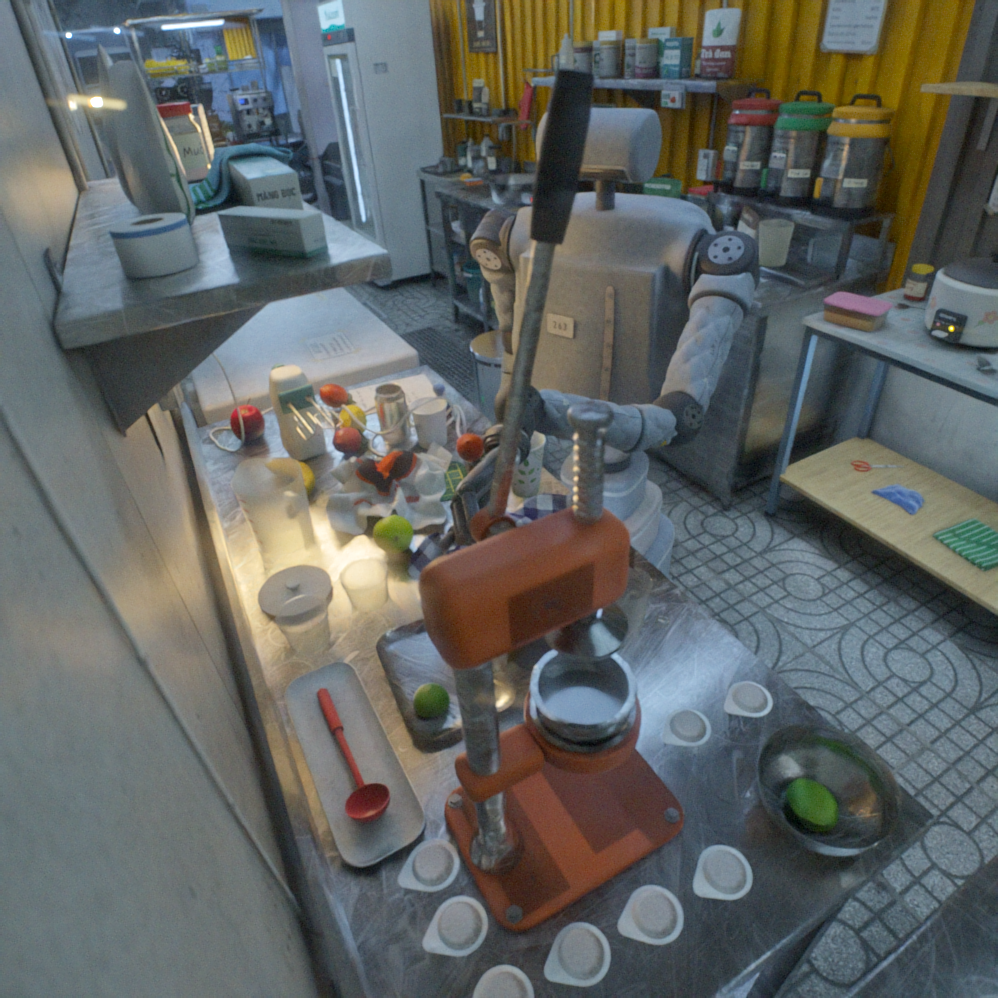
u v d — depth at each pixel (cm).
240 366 178.4
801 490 227.7
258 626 96.7
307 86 643.2
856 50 206.7
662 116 297.1
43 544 28.8
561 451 293.7
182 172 64.7
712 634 90.5
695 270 116.9
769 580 218.8
